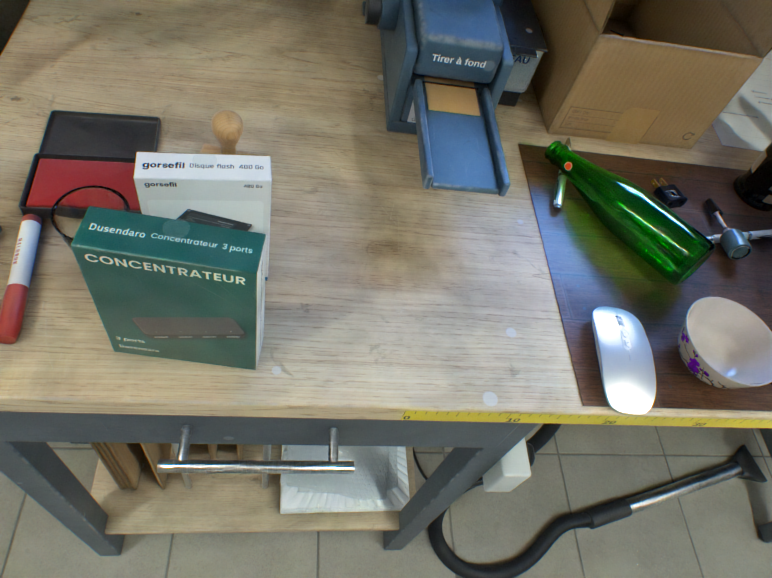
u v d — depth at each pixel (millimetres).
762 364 580
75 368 482
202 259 389
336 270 589
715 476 1484
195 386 493
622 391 553
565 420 562
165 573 1167
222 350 484
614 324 587
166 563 1177
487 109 652
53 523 1179
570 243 671
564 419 560
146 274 399
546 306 614
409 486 1175
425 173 577
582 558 1341
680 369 599
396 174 682
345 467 560
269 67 748
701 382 595
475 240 648
